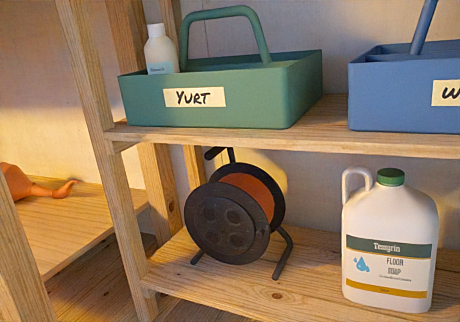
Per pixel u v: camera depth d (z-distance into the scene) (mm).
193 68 799
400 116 534
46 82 1314
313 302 766
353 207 692
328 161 945
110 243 1338
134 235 868
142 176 1273
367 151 527
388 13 763
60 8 682
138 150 1134
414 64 501
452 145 478
